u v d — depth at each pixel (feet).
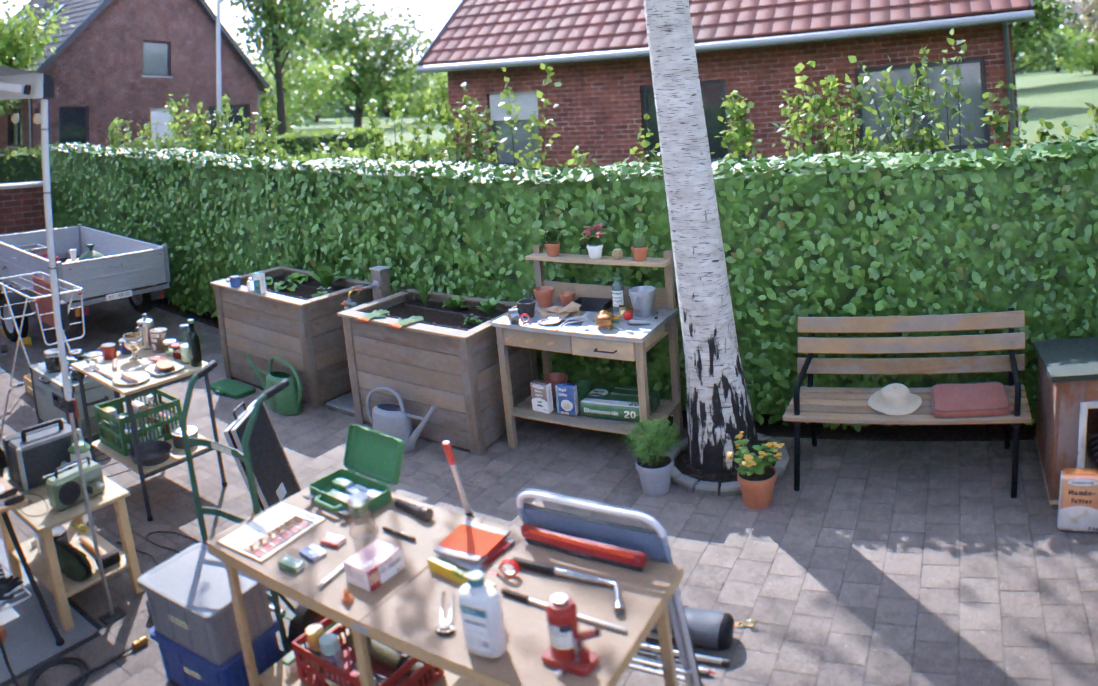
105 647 5.948
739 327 13.371
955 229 12.173
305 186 18.284
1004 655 5.976
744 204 13.659
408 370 13.217
